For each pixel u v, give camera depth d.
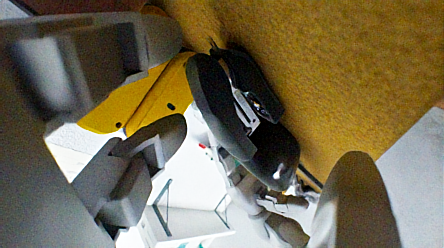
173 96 0.221
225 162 0.299
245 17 0.085
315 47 0.068
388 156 0.909
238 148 0.142
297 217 1.008
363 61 0.055
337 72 0.070
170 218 0.709
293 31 0.070
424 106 0.050
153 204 0.690
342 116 0.094
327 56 0.067
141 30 0.072
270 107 0.145
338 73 0.070
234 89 0.128
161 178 0.666
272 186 0.202
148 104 0.204
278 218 0.334
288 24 0.068
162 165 0.110
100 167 0.076
